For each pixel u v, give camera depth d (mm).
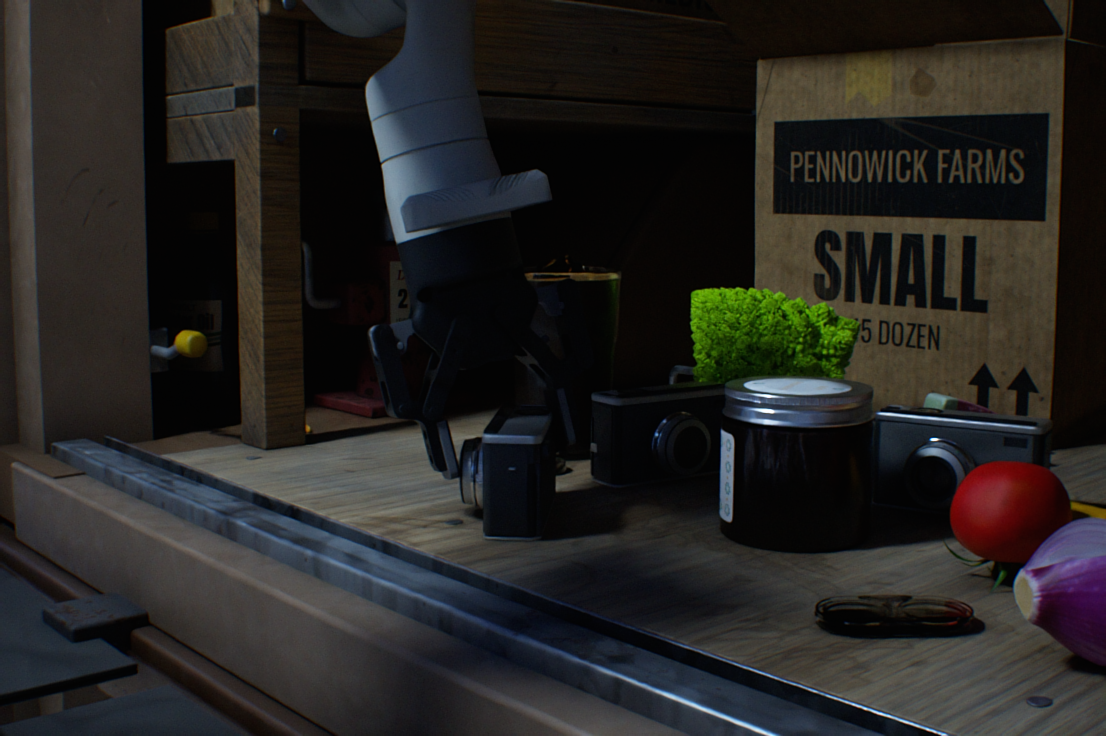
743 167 1463
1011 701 519
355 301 1257
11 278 1091
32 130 1027
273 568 753
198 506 848
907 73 1100
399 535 777
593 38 1222
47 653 794
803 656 574
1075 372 1057
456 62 783
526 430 774
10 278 1090
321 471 954
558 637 600
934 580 687
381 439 1079
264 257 1010
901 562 722
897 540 768
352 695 657
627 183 1438
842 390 756
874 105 1127
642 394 906
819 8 1096
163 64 1111
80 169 1059
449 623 642
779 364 985
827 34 1130
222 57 1028
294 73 1010
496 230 788
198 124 1068
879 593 665
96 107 1062
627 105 1262
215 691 748
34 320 1054
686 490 899
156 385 1372
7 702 723
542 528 775
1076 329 1051
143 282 1108
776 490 739
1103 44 1037
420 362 1302
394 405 786
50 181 1042
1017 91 1027
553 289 832
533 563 720
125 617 837
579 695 565
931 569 708
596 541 767
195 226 1278
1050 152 1011
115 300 1092
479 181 749
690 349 1432
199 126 1067
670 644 595
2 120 1070
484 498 767
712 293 1037
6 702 723
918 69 1092
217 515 827
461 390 1427
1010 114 1033
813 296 1197
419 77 772
